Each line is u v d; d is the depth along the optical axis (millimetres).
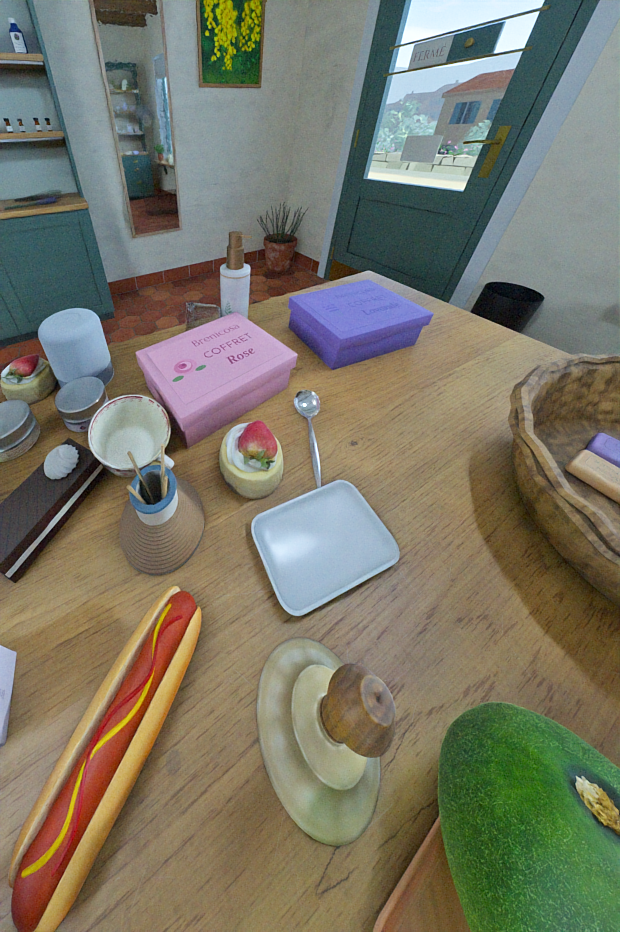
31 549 280
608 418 370
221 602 256
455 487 329
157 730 191
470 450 365
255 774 188
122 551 291
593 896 103
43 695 217
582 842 111
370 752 118
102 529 307
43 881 149
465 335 560
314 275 2600
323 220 2371
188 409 346
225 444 344
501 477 336
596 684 212
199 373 396
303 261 2721
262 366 404
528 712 151
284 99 2237
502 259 1416
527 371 475
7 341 1873
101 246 2188
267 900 157
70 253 1719
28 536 272
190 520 289
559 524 253
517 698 208
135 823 176
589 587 256
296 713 175
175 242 2431
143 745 183
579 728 197
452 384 457
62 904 146
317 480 339
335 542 287
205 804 180
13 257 1602
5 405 396
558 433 371
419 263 1782
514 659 223
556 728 142
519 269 1370
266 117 2246
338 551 281
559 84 1121
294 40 2063
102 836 161
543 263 1293
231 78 2005
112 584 270
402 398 438
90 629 246
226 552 287
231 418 409
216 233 2556
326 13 1891
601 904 102
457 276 1605
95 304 1945
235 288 510
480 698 209
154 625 231
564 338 1295
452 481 335
